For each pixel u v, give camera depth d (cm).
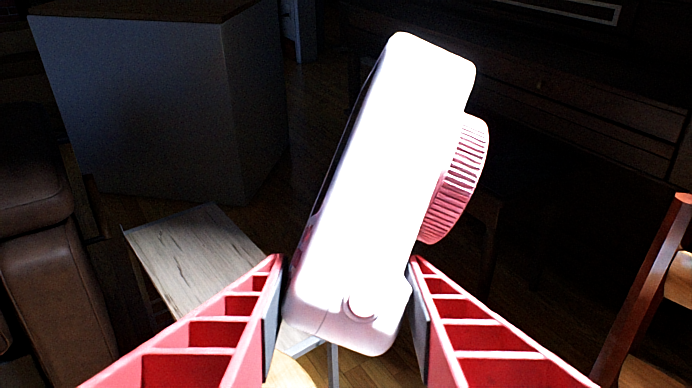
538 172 139.8
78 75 195.6
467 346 11.4
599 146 119.3
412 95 14.1
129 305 164.9
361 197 13.7
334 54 407.0
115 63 189.7
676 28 121.9
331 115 299.5
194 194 216.1
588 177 155.6
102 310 121.4
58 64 194.7
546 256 160.6
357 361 144.7
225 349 10.0
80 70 194.3
